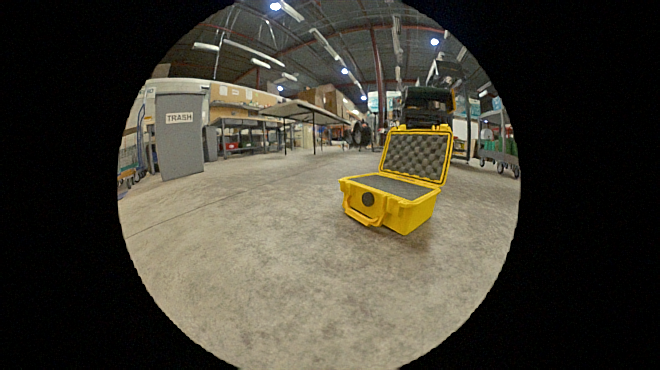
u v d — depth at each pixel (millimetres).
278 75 8984
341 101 2838
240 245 210
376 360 52
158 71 2081
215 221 280
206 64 5479
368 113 4826
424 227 235
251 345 66
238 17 2752
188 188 559
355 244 215
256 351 61
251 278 148
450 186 472
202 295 106
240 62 6686
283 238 236
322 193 459
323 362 57
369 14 3150
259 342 71
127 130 817
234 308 103
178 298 86
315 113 2248
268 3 2376
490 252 114
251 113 3542
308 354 65
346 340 78
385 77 9650
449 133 249
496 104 587
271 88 7775
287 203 387
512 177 610
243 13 2595
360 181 339
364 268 165
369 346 68
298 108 1868
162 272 110
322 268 170
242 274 152
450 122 1223
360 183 322
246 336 75
